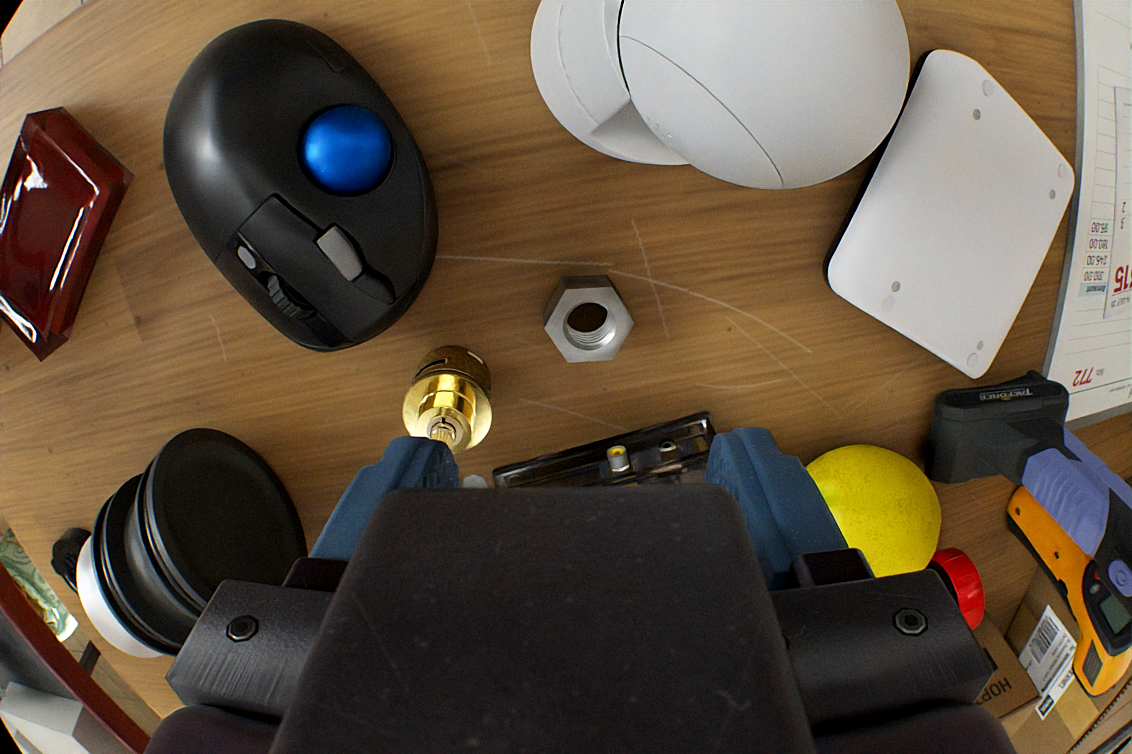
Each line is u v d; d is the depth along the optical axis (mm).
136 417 240
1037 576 390
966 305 232
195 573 184
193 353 230
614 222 229
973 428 267
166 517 183
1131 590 162
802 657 56
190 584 178
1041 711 360
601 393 263
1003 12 194
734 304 251
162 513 181
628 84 116
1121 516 182
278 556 239
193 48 172
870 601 62
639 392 265
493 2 185
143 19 159
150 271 210
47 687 382
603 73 122
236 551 215
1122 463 355
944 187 206
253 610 62
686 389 267
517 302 240
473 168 214
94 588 195
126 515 203
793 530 85
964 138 198
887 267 219
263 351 235
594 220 228
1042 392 262
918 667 51
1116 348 286
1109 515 188
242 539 222
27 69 151
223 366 235
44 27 660
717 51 92
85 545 213
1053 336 277
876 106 96
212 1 164
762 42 88
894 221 213
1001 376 289
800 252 243
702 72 96
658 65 102
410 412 225
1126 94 204
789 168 109
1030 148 201
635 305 246
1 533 1206
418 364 245
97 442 243
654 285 243
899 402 286
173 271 212
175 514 191
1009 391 270
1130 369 297
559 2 145
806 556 78
